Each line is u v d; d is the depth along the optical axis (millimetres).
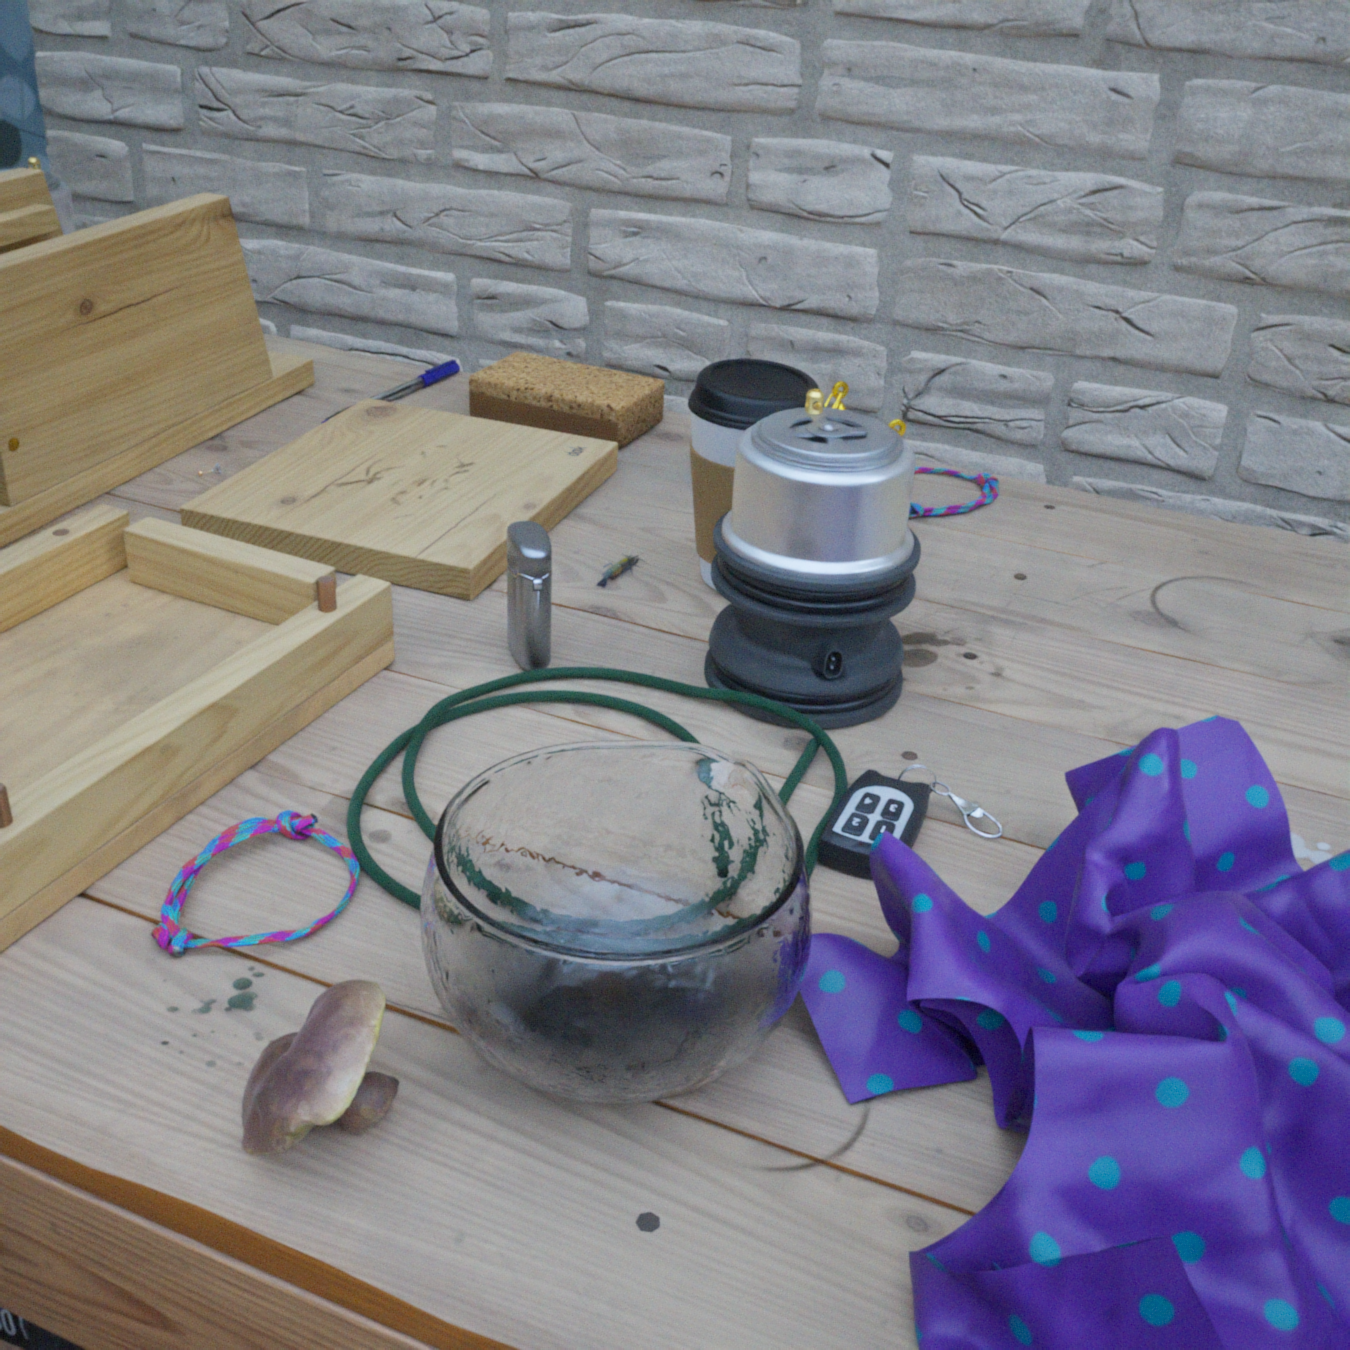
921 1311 385
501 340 1118
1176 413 941
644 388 940
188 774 569
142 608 693
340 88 1079
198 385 890
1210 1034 394
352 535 758
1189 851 490
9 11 1304
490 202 1070
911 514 854
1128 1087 382
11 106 1349
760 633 648
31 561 671
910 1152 444
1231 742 544
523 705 663
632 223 1034
